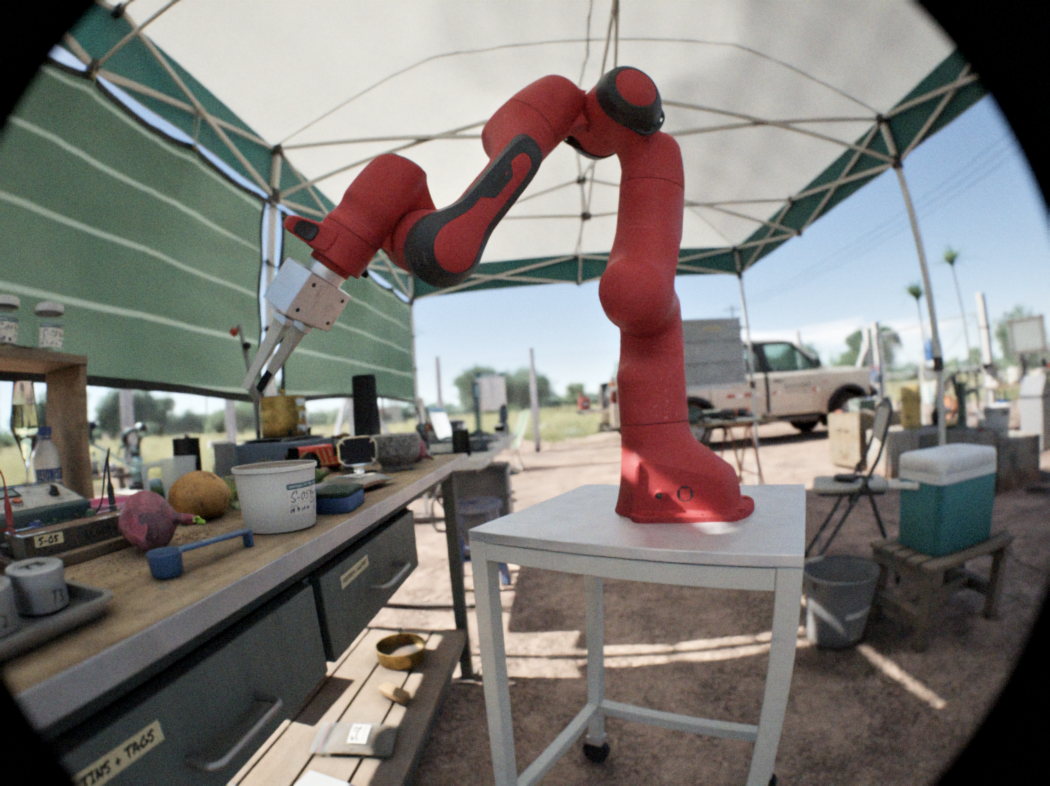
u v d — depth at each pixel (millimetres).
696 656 1433
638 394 677
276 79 1456
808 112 1820
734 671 1285
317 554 510
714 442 8381
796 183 2487
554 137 638
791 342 7050
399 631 1446
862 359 8925
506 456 9224
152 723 235
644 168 658
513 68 1959
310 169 2134
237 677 356
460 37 1652
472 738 1121
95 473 2992
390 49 1607
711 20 1493
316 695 1043
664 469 648
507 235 3737
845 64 1370
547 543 607
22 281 635
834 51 1334
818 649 1271
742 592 1892
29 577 208
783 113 1932
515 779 683
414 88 1934
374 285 3082
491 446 2493
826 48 1346
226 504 631
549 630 1802
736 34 1545
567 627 1814
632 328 653
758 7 1336
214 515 609
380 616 2020
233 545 472
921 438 2983
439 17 1546
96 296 887
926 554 1125
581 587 2245
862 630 1229
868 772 646
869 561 1343
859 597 1204
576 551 581
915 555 1152
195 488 581
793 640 417
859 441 3951
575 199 3420
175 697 270
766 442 7460
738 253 3734
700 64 1852
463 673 1456
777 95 1830
